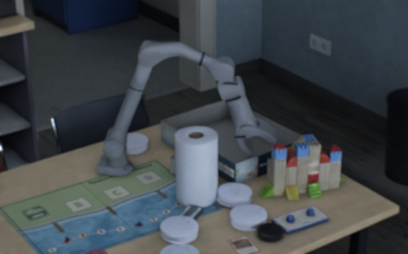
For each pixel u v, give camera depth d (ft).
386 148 14.281
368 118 15.981
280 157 9.219
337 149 9.363
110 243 8.697
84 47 19.408
